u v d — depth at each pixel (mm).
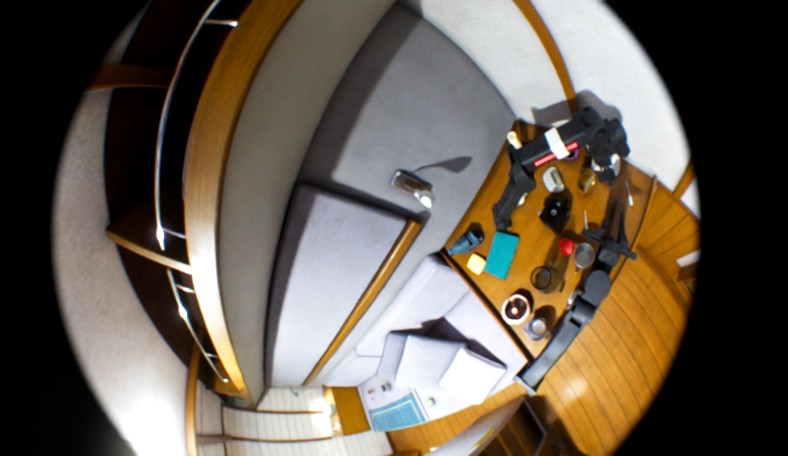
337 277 760
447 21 299
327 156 537
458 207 821
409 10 301
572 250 384
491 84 516
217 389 711
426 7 267
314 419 1441
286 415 1331
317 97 360
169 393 231
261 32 109
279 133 322
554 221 431
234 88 143
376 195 664
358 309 922
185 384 401
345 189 616
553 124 456
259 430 984
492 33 255
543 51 189
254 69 140
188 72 207
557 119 408
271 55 168
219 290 294
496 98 558
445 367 868
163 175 320
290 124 338
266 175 361
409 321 1072
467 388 708
